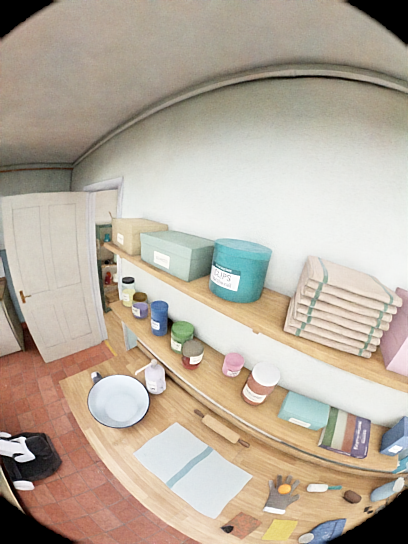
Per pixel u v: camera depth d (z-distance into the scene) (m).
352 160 0.293
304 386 0.479
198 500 0.301
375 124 0.208
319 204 0.384
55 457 0.524
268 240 0.500
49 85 0.302
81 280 1.755
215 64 0.362
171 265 0.528
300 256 0.447
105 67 0.325
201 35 0.217
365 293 0.222
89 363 1.792
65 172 1.879
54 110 0.524
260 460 0.501
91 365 1.773
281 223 0.464
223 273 0.418
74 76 0.317
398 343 0.183
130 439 0.566
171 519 0.188
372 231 0.304
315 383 0.451
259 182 0.478
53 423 0.897
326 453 0.246
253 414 0.434
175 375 0.968
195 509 0.253
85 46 0.175
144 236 0.585
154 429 0.652
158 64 0.364
